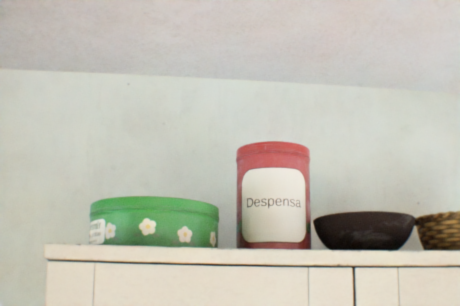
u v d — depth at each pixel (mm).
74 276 785
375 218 913
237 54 1094
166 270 802
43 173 1117
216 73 1179
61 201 1108
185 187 1143
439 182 1206
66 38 1031
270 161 967
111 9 934
